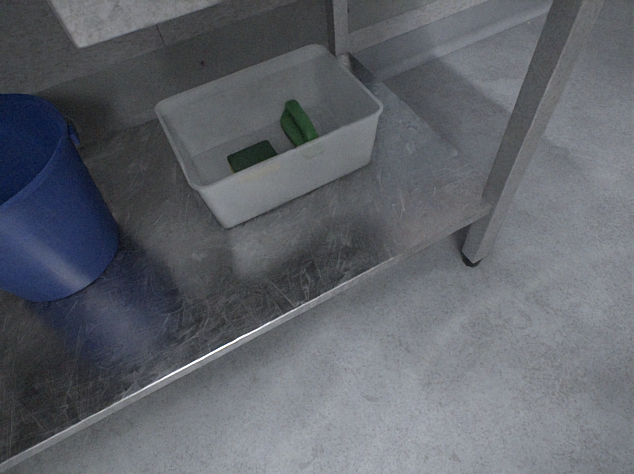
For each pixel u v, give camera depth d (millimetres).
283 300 699
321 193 828
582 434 744
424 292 929
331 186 836
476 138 1192
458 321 884
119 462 781
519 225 1010
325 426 787
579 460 722
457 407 787
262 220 801
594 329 850
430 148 874
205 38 1027
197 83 1100
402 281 949
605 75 1304
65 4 226
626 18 1472
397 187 820
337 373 842
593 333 846
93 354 671
